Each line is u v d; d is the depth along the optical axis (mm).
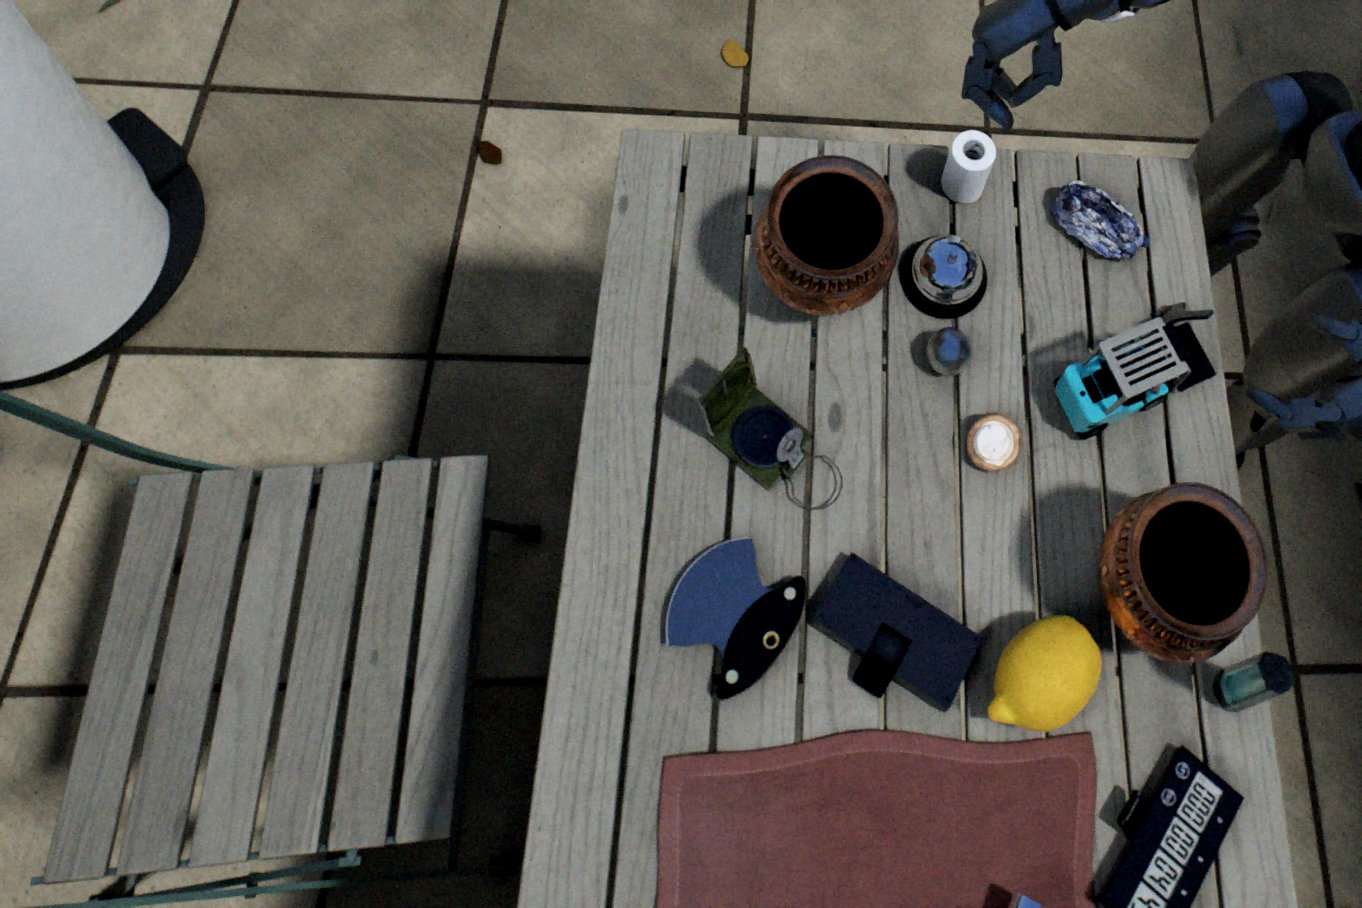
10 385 1698
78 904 1106
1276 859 1038
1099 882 1008
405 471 1315
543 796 975
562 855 957
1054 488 1168
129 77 1970
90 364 1742
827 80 2187
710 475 1122
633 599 1058
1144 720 1077
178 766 1151
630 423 1133
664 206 1249
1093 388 1168
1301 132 1463
